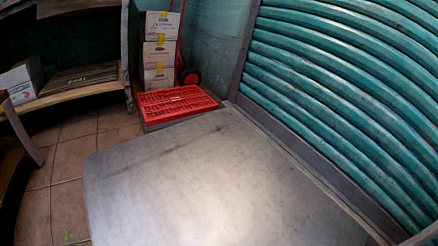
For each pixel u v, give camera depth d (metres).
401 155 0.311
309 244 0.365
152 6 1.013
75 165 0.442
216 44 1.182
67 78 0.595
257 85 0.877
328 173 0.603
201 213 0.455
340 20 0.425
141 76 1.125
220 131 0.814
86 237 0.242
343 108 0.514
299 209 0.491
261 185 0.579
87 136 0.601
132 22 0.990
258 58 0.822
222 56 1.155
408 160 0.281
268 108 0.849
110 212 0.362
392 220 0.294
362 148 0.464
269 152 0.735
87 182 0.413
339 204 0.497
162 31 0.877
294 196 0.541
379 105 0.386
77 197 0.341
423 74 0.203
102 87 0.661
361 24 0.359
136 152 0.610
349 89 0.478
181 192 0.508
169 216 0.422
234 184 0.571
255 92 0.910
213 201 0.500
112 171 0.498
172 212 0.436
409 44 0.223
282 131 0.796
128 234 0.324
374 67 0.371
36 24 0.337
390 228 0.290
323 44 0.518
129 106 0.824
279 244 0.376
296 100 0.700
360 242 0.320
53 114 0.595
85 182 0.408
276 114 0.813
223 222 0.438
